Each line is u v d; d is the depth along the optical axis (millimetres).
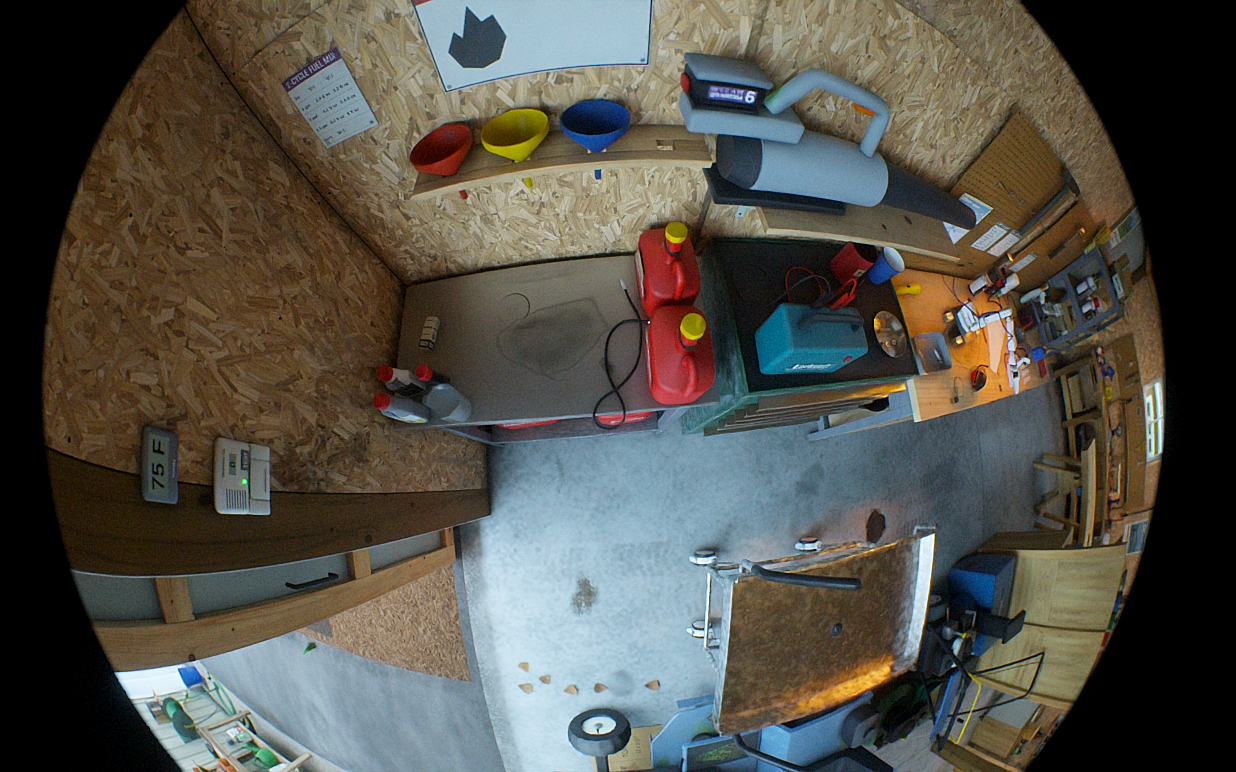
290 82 261
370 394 817
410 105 431
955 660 657
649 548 1616
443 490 1201
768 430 1739
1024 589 800
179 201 178
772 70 408
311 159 451
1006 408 1681
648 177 708
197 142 166
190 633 181
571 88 470
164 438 189
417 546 1311
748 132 426
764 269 910
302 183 490
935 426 1694
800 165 463
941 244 580
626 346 913
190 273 244
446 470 1251
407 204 678
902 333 821
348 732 1222
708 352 754
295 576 602
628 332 922
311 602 601
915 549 911
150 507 145
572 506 1676
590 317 935
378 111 417
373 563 980
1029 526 1364
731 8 299
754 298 887
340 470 656
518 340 925
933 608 1153
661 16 331
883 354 825
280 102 287
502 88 449
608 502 1677
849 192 493
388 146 504
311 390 584
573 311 941
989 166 395
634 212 827
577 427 1569
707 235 930
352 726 1247
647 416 1450
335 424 660
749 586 934
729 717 802
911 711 925
